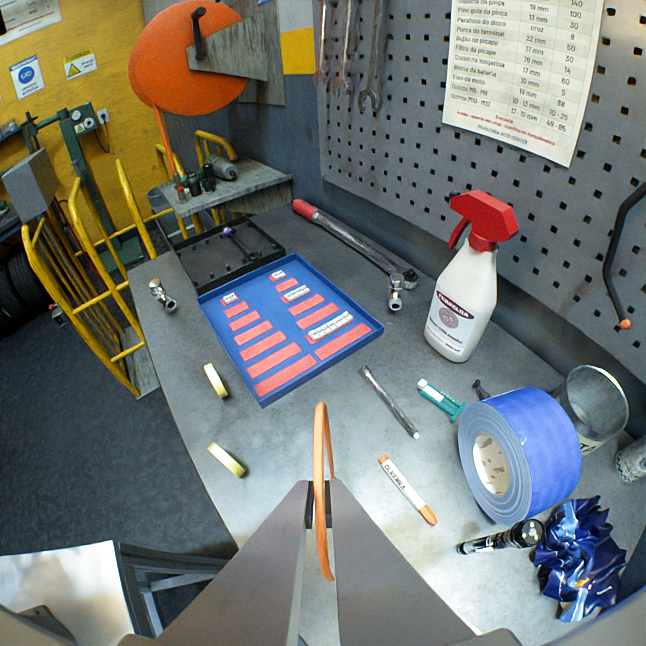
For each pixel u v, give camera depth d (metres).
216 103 0.696
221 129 1.188
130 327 1.767
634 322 0.306
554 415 0.258
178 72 0.577
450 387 0.452
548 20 0.197
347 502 0.094
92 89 1.546
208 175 0.859
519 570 0.266
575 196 0.311
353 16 0.399
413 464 0.376
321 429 0.125
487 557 0.285
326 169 0.726
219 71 0.628
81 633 0.226
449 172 0.459
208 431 0.413
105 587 0.293
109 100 1.700
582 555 0.254
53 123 1.497
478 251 0.356
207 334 0.539
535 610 0.226
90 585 0.288
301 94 0.663
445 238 0.540
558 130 0.281
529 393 0.295
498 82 0.305
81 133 1.593
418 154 0.489
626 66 0.164
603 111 0.221
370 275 0.637
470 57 0.310
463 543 0.283
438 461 0.376
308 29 0.511
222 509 0.339
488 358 0.485
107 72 1.533
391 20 0.356
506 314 0.521
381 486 0.359
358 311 0.560
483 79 0.318
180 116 1.645
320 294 0.598
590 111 0.234
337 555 0.061
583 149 0.269
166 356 0.506
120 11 1.232
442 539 0.307
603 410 0.358
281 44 0.603
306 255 0.692
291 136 0.798
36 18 0.844
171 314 0.578
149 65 0.520
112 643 0.230
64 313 0.944
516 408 0.275
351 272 0.645
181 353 0.510
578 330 0.406
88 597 0.273
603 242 0.305
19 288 1.593
